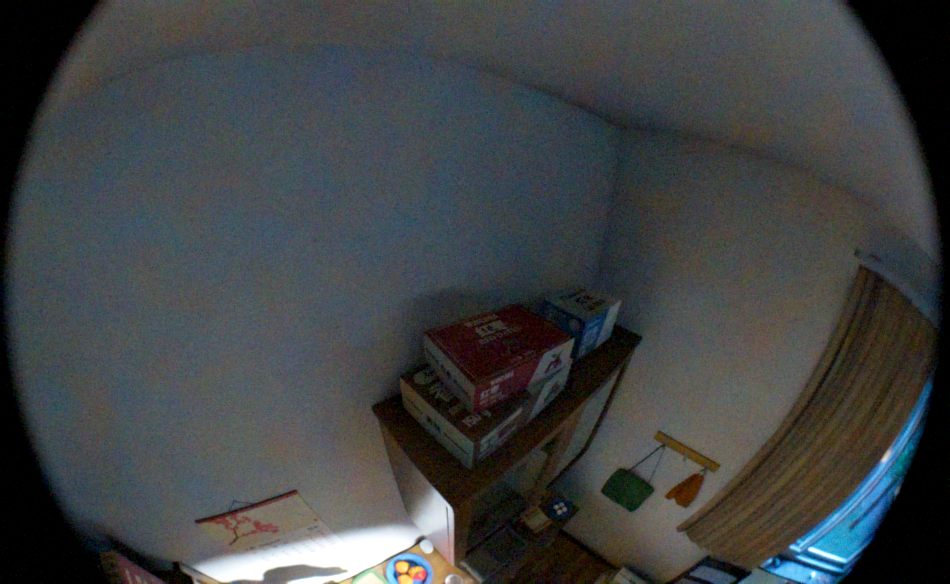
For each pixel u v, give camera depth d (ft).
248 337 1.179
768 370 2.017
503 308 2.102
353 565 2.552
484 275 2.183
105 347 0.562
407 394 1.710
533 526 3.619
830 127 0.436
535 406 1.738
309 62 0.913
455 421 1.428
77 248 0.370
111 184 0.466
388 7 0.676
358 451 1.946
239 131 0.850
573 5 0.608
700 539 2.328
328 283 1.409
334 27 0.762
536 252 2.527
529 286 2.639
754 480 1.871
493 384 1.455
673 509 3.085
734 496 2.063
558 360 1.777
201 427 1.047
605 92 1.583
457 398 1.576
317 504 1.819
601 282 3.653
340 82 1.053
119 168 0.477
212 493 1.115
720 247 2.348
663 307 3.036
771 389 1.977
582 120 2.330
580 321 2.213
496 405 1.546
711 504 2.320
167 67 0.459
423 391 1.616
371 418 1.926
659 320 3.106
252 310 1.162
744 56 0.474
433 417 1.539
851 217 0.963
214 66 0.629
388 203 1.481
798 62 0.278
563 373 1.904
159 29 0.230
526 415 1.682
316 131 1.088
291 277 1.260
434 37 0.988
